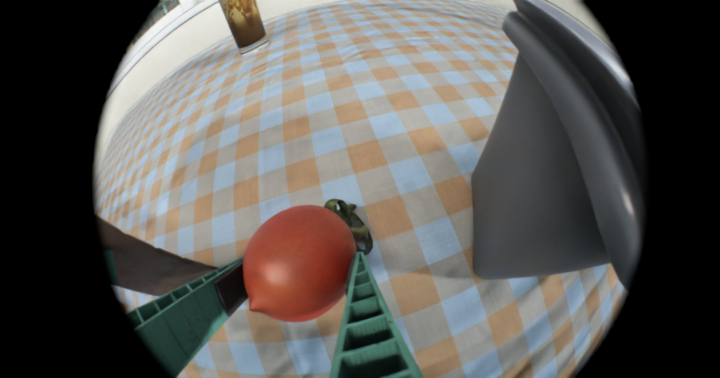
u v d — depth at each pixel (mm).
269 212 155
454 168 167
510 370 87
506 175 94
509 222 83
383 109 200
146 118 264
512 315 109
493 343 101
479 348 101
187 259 92
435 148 177
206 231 147
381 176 166
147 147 213
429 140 181
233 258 137
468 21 348
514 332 102
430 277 130
